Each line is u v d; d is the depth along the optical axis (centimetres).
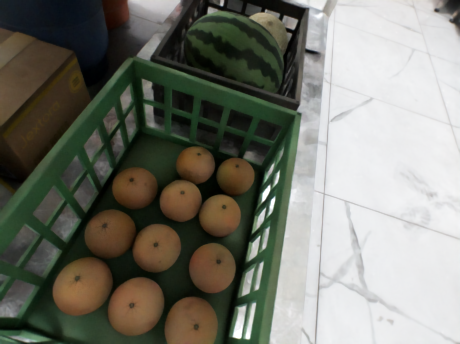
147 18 119.7
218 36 52.5
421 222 89.5
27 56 59.7
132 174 44.8
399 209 90.6
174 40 57.3
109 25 108.8
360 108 115.8
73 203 39.6
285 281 48.2
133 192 43.7
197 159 48.9
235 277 46.1
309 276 72.3
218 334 41.2
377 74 133.1
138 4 124.0
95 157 41.8
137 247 39.8
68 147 32.8
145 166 54.0
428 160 106.7
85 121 34.6
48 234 35.7
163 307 38.1
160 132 56.8
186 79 42.6
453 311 75.1
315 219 82.0
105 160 53.9
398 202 92.2
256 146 63.7
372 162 99.9
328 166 94.5
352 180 93.3
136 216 48.3
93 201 46.1
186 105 65.1
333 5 103.3
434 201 95.7
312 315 67.1
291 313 45.6
